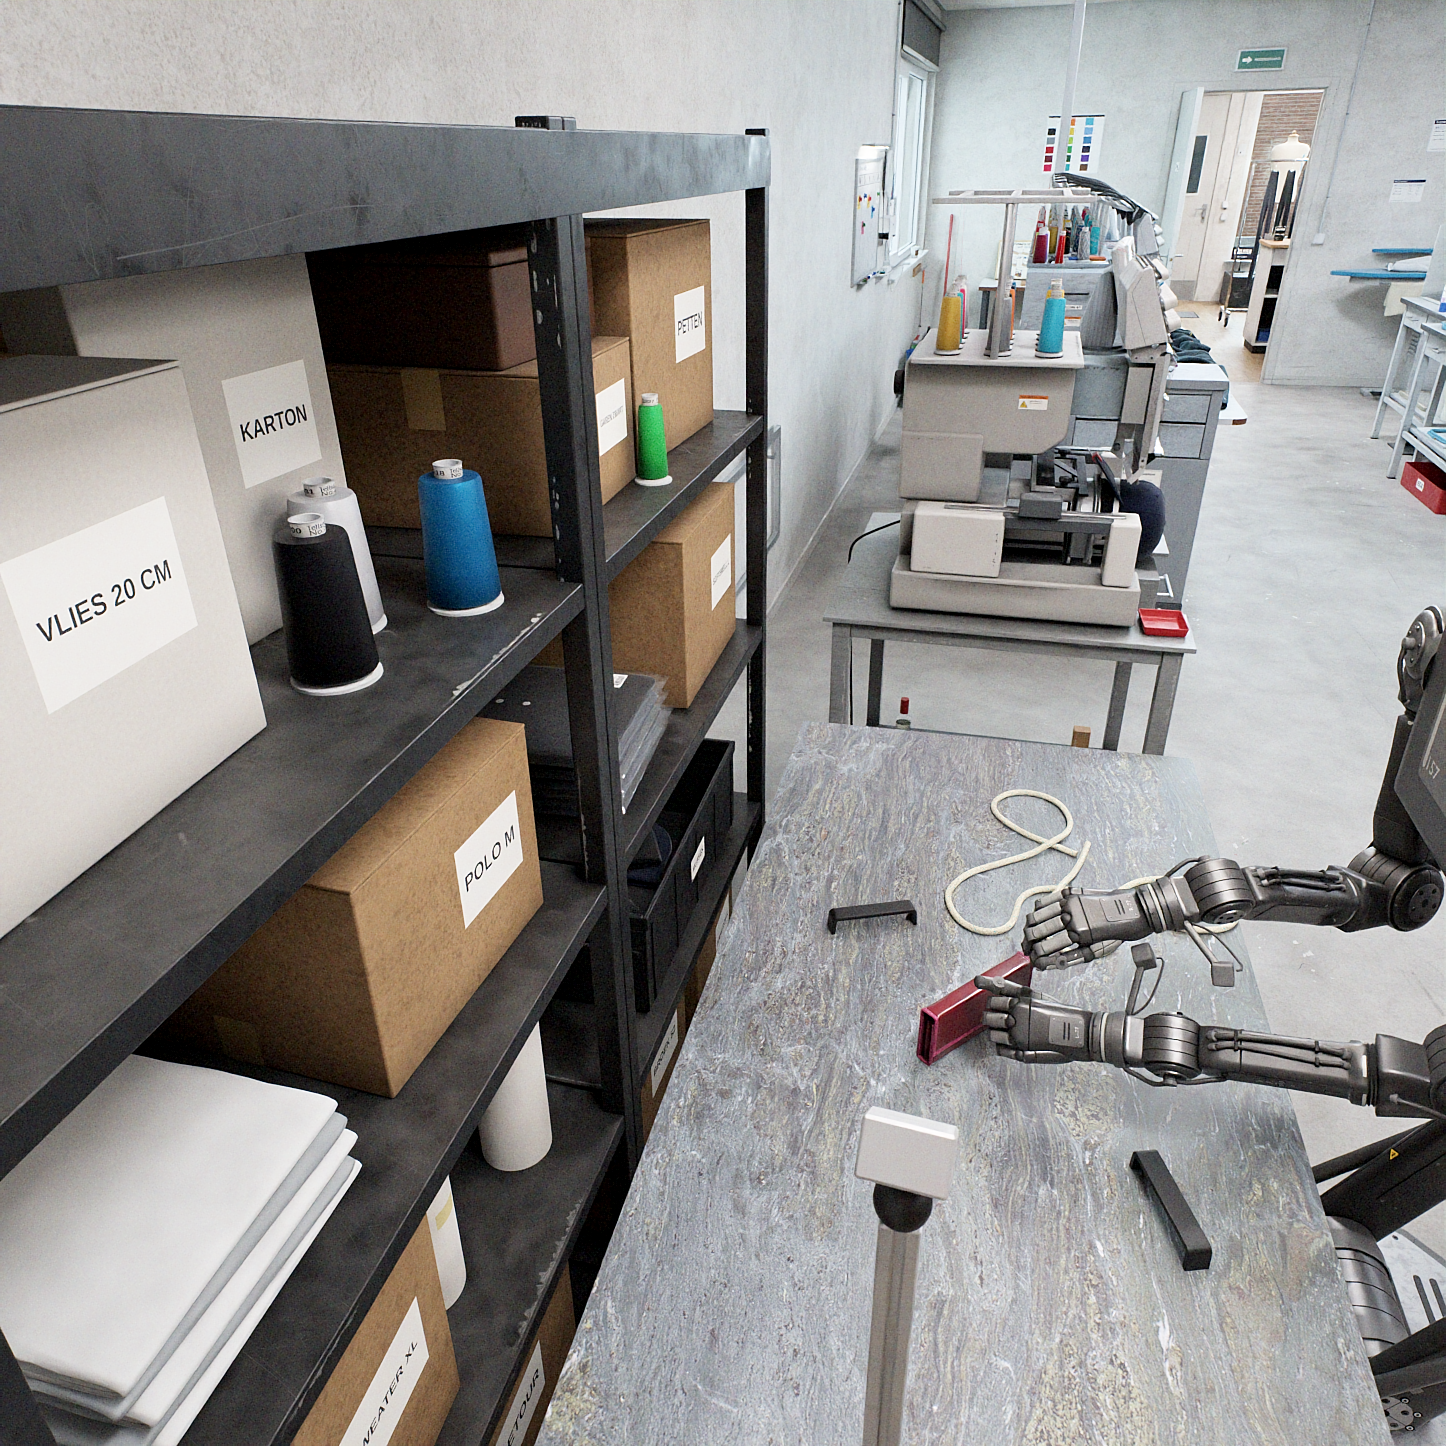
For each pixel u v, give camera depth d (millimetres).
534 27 2014
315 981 1056
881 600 2498
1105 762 2118
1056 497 2230
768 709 3921
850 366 6074
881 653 3241
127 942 674
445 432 1336
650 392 1643
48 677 694
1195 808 1968
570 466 1166
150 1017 642
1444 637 1241
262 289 1033
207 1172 900
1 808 669
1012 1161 1289
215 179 616
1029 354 2302
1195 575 5089
